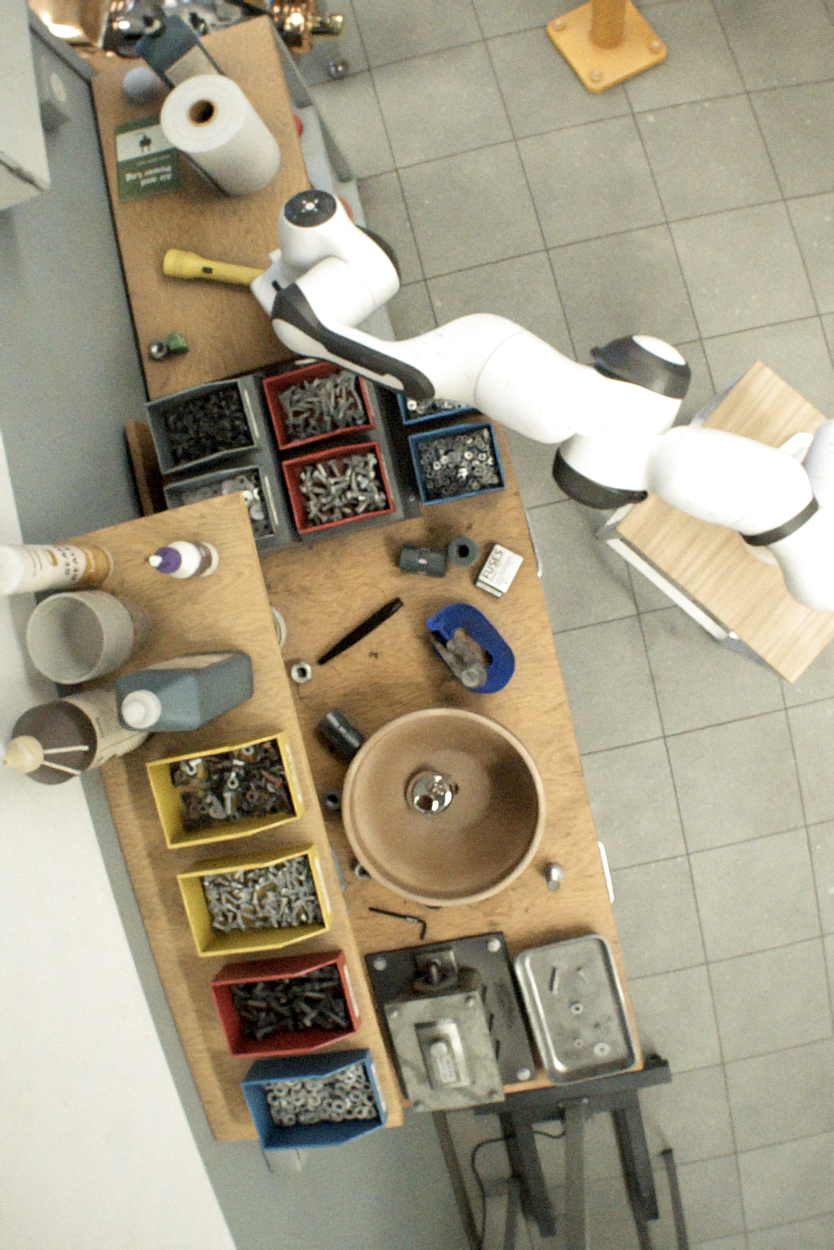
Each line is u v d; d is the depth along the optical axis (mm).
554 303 2250
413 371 1123
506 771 1407
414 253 2288
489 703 1448
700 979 2303
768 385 1528
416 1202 1973
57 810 1030
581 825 1440
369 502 1367
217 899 1132
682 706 2270
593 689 2297
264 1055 1076
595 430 1106
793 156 2141
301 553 1473
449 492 1422
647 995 2324
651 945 2315
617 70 2156
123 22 1987
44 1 1918
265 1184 1269
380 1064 1122
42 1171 802
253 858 1095
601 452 1111
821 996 2261
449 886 1379
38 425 1183
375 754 1386
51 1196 801
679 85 2167
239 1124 1155
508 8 2211
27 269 1224
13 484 1093
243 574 1105
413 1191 1974
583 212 2225
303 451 1391
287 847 1116
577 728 2308
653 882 2305
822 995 2261
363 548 1459
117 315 1520
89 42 1943
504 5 2211
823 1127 2279
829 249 2147
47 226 1308
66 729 919
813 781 2235
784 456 1117
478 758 1440
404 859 1410
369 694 1472
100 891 1076
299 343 1202
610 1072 1419
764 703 2242
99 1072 958
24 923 909
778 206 2156
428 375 1123
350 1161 1641
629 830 2305
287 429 1389
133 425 1425
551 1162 2388
